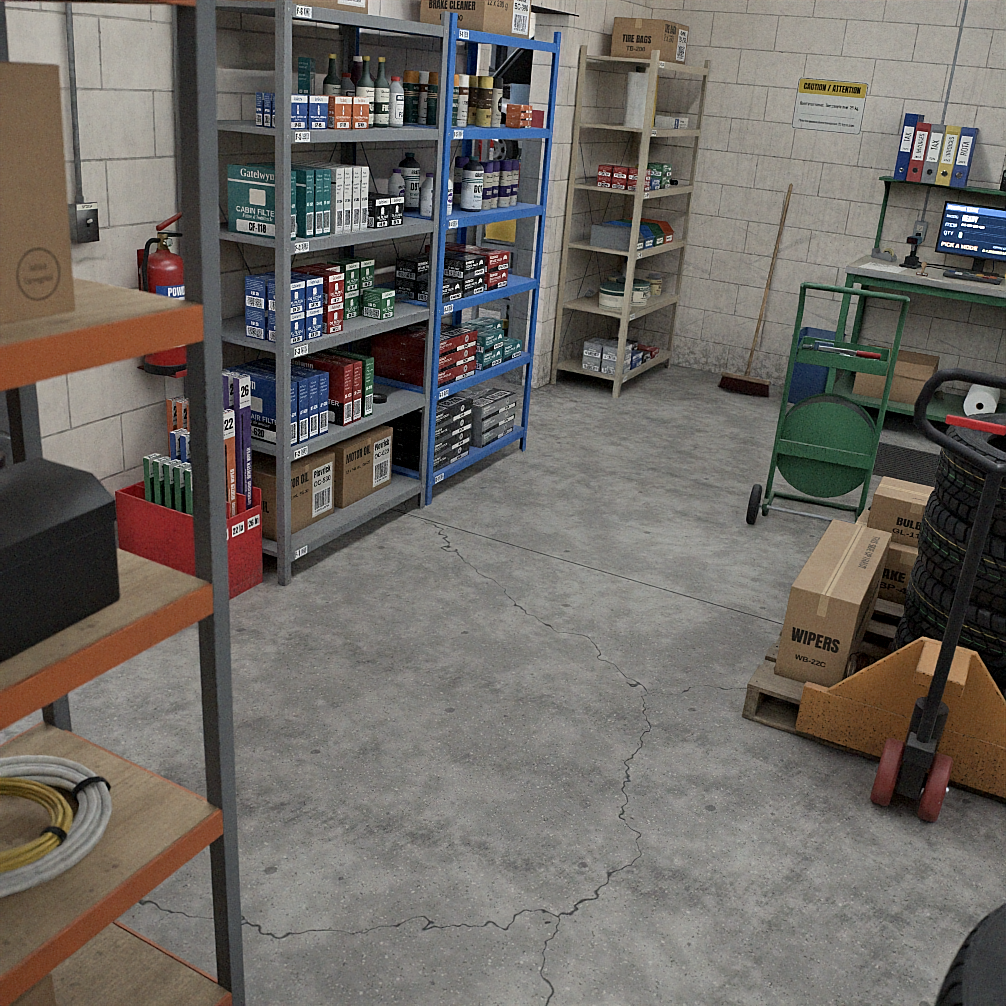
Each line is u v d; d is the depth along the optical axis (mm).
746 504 4739
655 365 7010
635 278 7009
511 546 4122
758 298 6651
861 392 6027
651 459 5218
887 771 2664
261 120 3175
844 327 5837
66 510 1379
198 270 1398
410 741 2871
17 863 1498
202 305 1412
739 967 2197
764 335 6705
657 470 5074
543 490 4711
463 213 4258
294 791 2633
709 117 6451
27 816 1675
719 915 2337
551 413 5813
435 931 2233
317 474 3837
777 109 6243
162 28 3154
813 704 2920
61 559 1376
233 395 3412
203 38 1294
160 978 1911
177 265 3245
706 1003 2101
